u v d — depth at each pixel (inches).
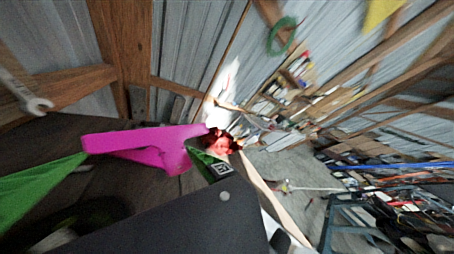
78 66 13.27
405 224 33.54
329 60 41.75
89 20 13.90
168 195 7.16
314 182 75.92
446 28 47.96
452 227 28.28
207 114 45.53
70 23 11.26
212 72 30.04
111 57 17.66
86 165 6.61
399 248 27.01
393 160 96.96
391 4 28.91
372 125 143.36
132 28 17.66
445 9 32.07
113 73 18.77
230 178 2.69
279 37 26.79
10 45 7.23
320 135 171.87
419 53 62.09
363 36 35.39
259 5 20.48
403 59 61.39
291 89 47.35
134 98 26.02
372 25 32.75
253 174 12.99
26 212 4.41
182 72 27.37
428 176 110.82
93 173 6.43
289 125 75.98
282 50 28.10
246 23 23.01
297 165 89.18
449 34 52.26
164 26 19.43
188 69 27.30
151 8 16.59
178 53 23.64
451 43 60.34
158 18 18.74
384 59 54.51
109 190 6.09
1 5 6.63
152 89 28.84
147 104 30.70
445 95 104.20
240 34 24.39
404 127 124.54
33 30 8.40
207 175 3.33
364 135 140.84
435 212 67.27
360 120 152.41
